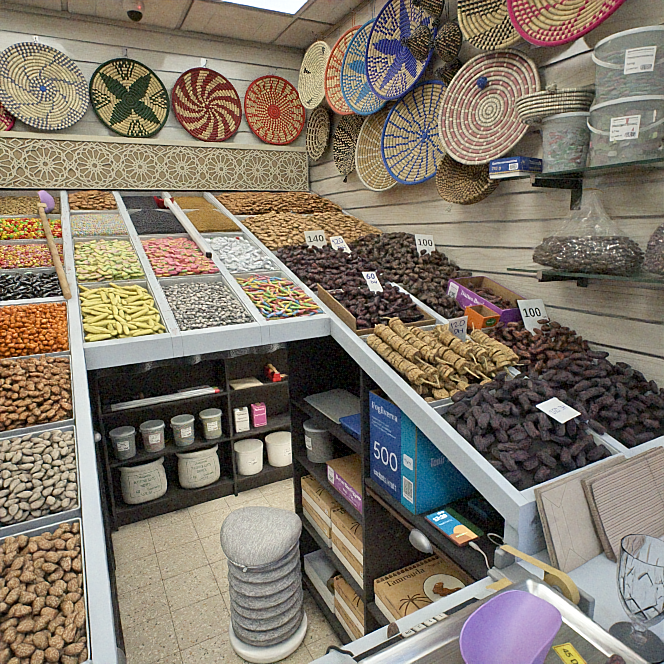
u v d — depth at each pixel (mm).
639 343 1518
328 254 2215
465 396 1296
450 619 733
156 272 1839
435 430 1235
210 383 3357
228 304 1685
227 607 2372
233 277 1945
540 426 1218
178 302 1662
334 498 2127
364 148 2616
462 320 1528
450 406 1303
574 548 1026
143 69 2818
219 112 3073
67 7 2599
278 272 2031
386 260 2146
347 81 2543
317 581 2285
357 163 2646
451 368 1409
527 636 679
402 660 679
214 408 3332
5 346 1266
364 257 2208
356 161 2646
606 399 1305
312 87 2931
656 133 1287
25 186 2615
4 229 2053
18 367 1150
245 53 3104
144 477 3049
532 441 1204
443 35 1889
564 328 1693
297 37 3081
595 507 1054
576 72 1589
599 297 1617
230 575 2085
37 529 836
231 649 2134
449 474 1487
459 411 1270
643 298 1490
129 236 2229
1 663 636
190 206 2752
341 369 2332
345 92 2551
